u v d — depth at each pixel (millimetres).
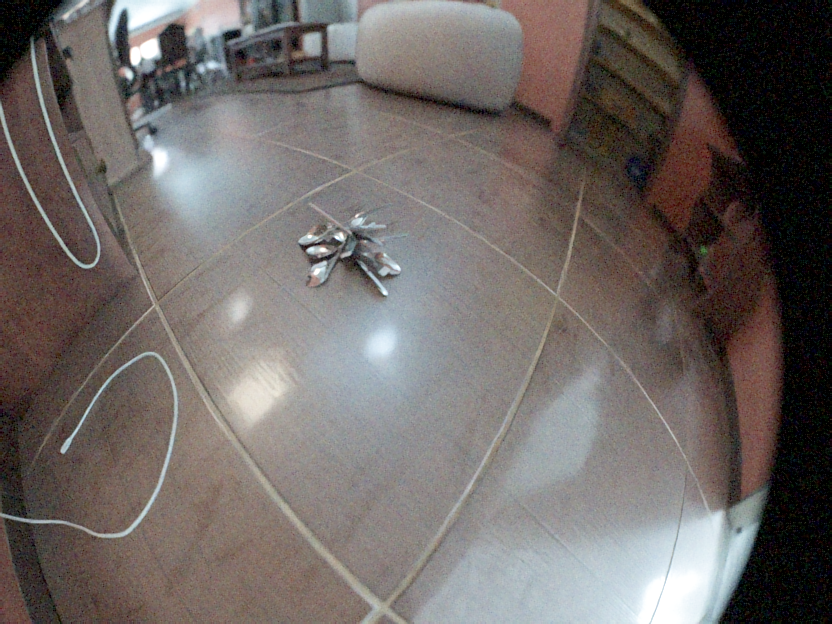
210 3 2267
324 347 280
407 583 180
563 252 382
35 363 221
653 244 528
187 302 312
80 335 293
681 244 505
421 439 236
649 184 733
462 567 183
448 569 183
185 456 224
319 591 177
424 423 243
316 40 1790
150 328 294
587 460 216
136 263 362
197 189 468
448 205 415
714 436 179
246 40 1229
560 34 533
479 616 159
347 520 205
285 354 276
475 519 201
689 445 193
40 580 98
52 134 94
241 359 273
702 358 285
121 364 269
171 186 499
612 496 192
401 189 434
